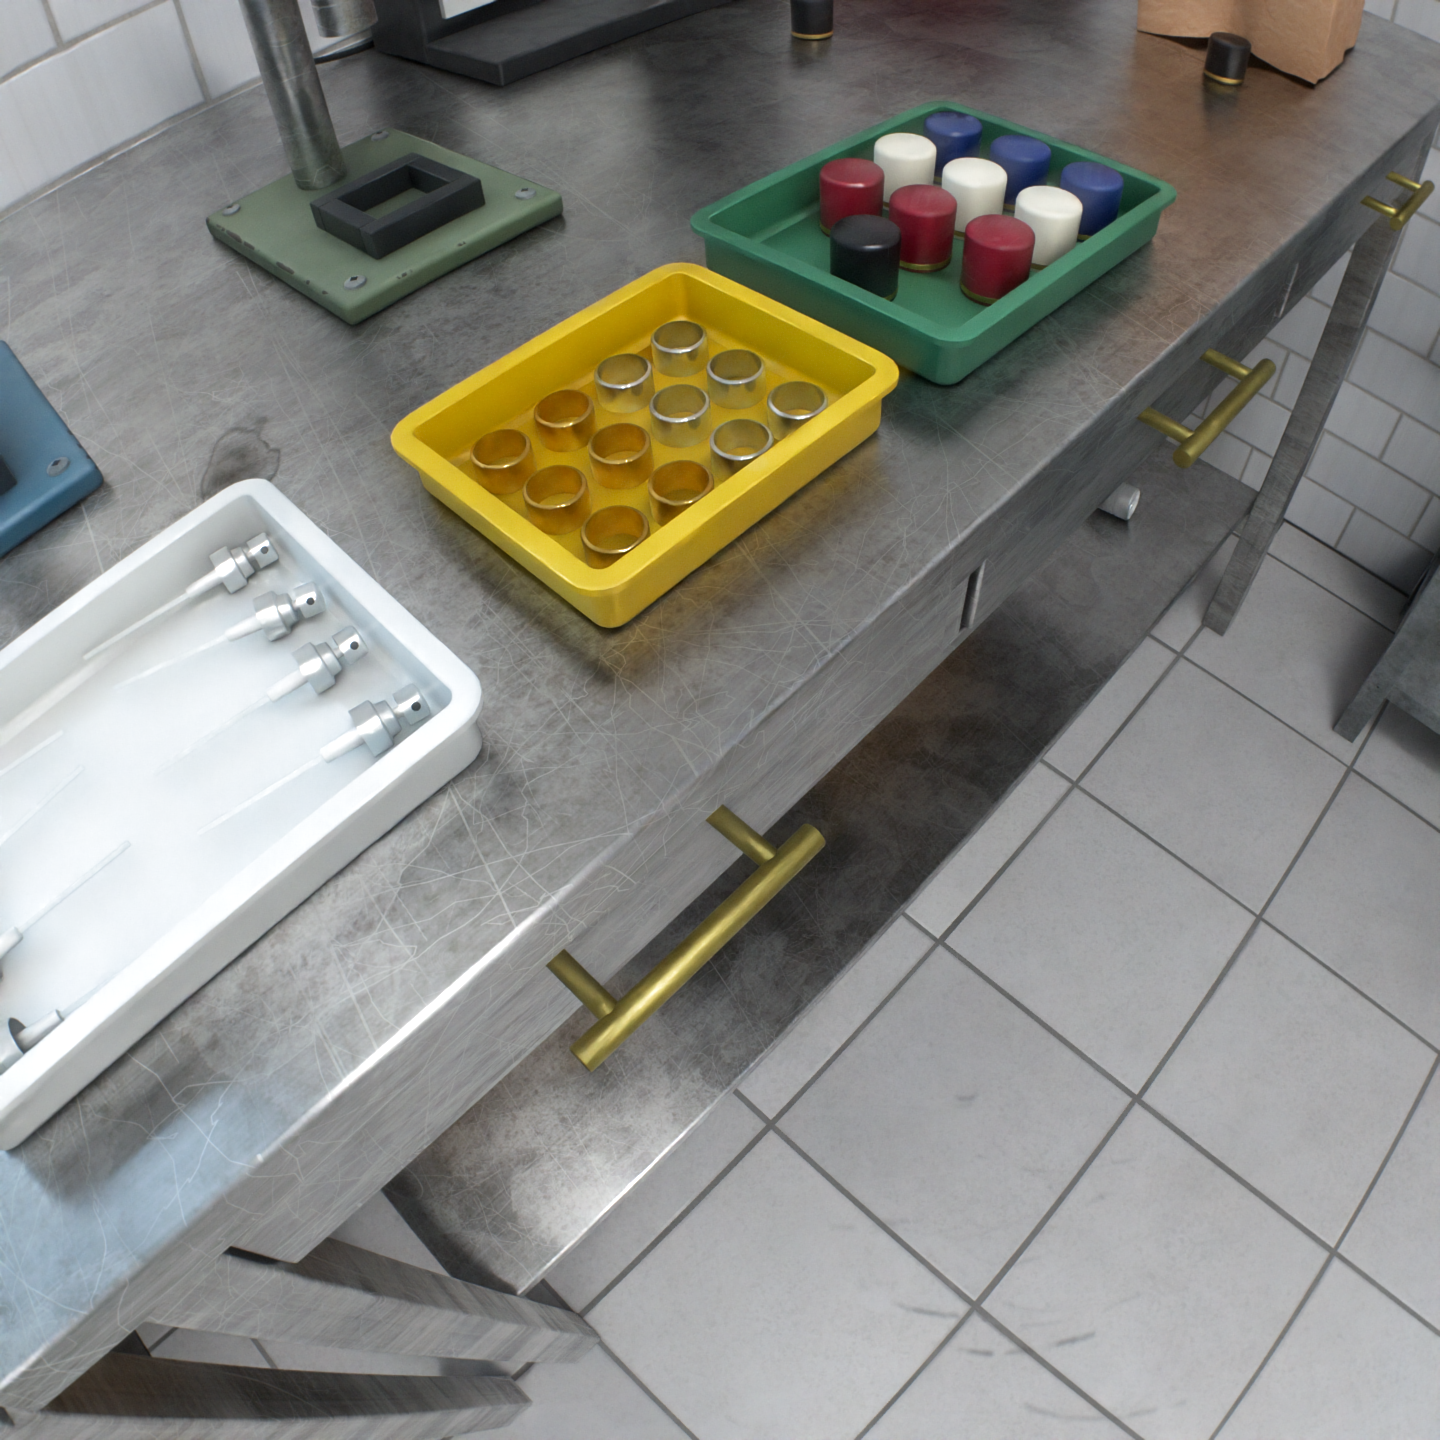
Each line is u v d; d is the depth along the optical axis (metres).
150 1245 0.234
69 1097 0.254
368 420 0.428
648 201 0.530
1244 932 1.196
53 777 0.320
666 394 0.402
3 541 0.390
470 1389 0.786
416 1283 0.521
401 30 0.688
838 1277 0.998
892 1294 0.984
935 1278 0.991
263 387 0.450
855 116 0.591
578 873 0.297
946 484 0.385
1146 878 1.249
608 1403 0.929
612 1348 0.963
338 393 0.442
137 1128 0.253
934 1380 0.928
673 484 0.381
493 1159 0.853
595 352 0.425
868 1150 1.077
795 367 0.418
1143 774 1.338
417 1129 0.374
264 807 0.310
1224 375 0.650
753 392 0.406
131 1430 0.325
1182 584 1.204
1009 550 0.505
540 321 0.464
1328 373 1.077
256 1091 0.260
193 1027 0.271
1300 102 0.626
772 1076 1.132
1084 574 1.219
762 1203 1.049
